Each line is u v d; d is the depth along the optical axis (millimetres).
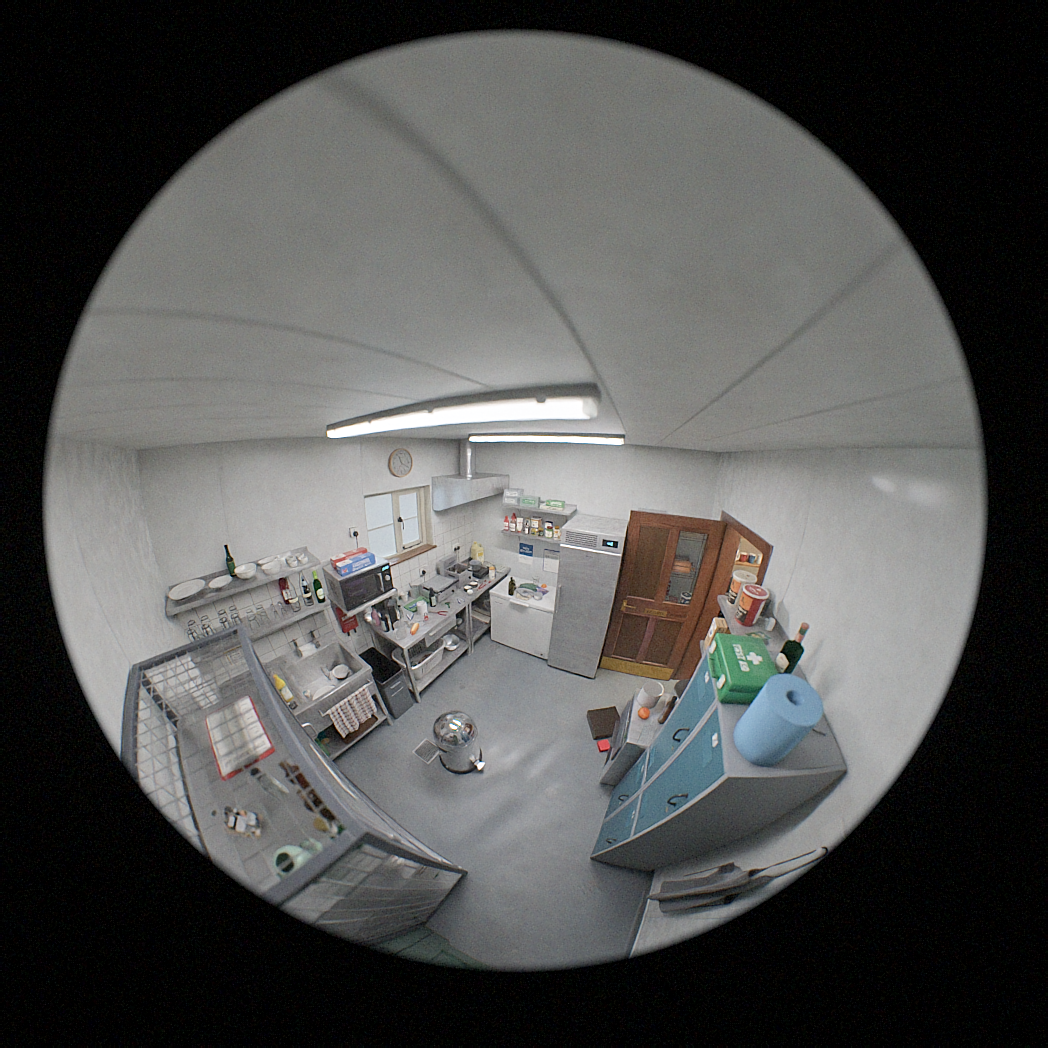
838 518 505
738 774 267
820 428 375
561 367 386
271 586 1356
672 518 2087
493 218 96
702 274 111
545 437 1770
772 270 75
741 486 1567
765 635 755
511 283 166
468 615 2819
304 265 99
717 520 1900
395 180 57
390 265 128
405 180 58
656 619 2271
